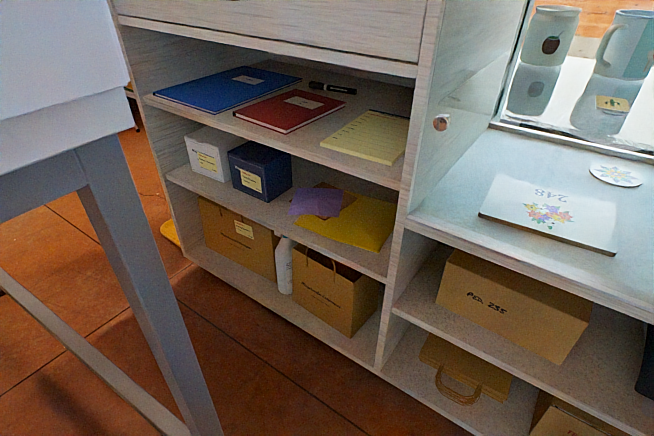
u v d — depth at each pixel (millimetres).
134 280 321
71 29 208
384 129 750
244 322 1134
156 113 975
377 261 771
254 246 1096
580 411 689
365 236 833
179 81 997
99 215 282
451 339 710
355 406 929
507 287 647
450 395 831
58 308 1172
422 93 497
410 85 998
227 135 1015
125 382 747
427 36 458
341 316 948
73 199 1672
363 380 984
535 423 762
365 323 1011
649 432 568
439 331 719
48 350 1050
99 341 1076
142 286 330
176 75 984
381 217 892
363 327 1000
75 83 219
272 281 1134
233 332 1104
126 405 927
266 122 766
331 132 757
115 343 1071
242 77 1033
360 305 937
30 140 214
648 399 591
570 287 509
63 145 229
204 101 875
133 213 298
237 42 650
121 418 901
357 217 892
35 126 214
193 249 1252
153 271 335
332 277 898
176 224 1162
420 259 828
